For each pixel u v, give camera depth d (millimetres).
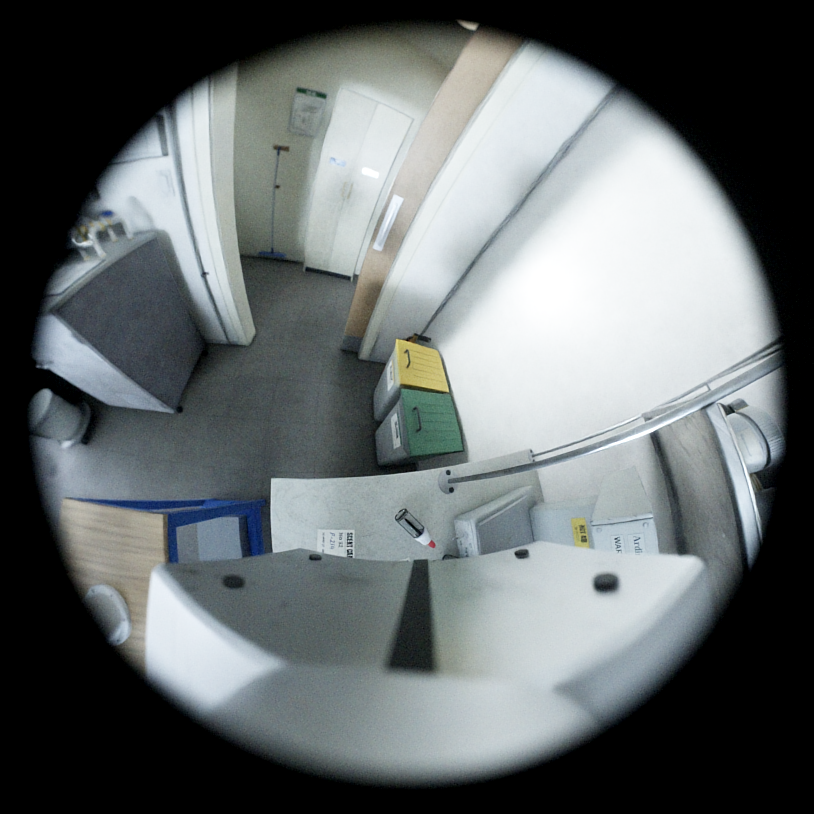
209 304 636
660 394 183
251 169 558
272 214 1055
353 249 1598
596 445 112
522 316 583
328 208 1107
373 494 250
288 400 1044
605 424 318
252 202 865
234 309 739
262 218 1076
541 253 459
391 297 979
